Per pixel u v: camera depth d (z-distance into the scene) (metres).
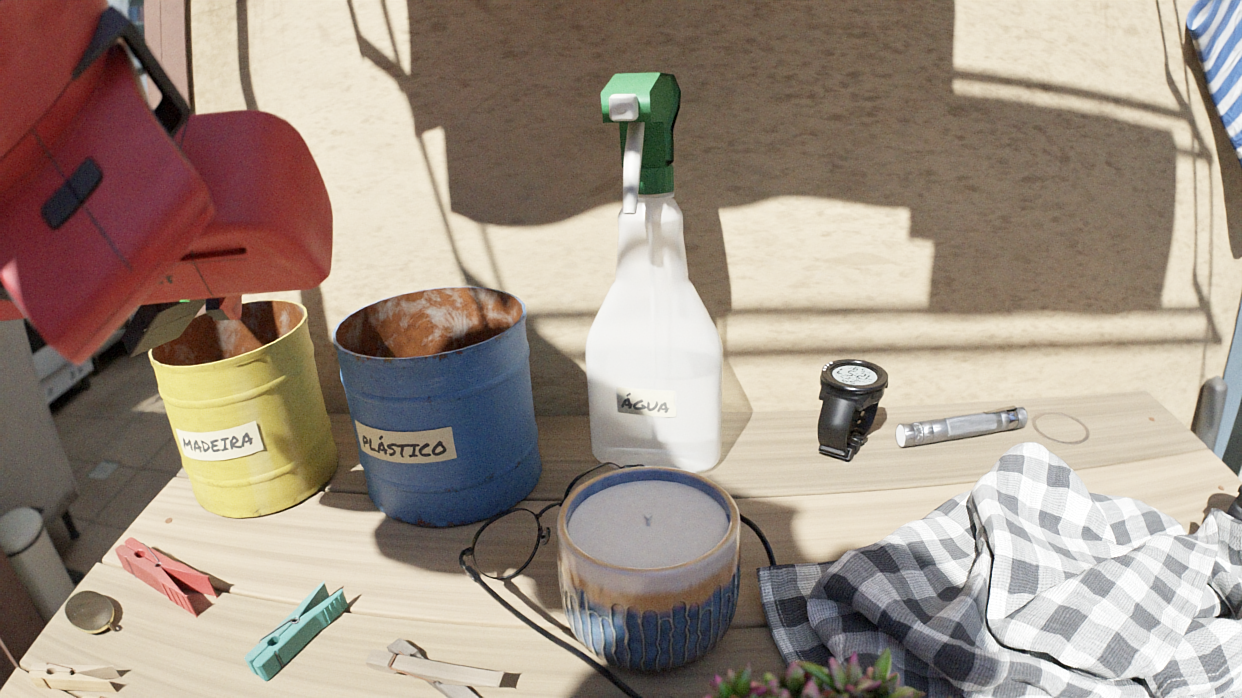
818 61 0.467
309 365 0.459
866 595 0.300
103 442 2.053
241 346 0.508
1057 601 0.265
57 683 0.247
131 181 0.144
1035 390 0.562
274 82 0.483
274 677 0.300
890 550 0.333
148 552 0.359
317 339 0.566
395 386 0.393
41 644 0.277
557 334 0.556
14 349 1.280
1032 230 0.506
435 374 0.392
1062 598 0.265
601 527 0.321
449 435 0.408
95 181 0.137
